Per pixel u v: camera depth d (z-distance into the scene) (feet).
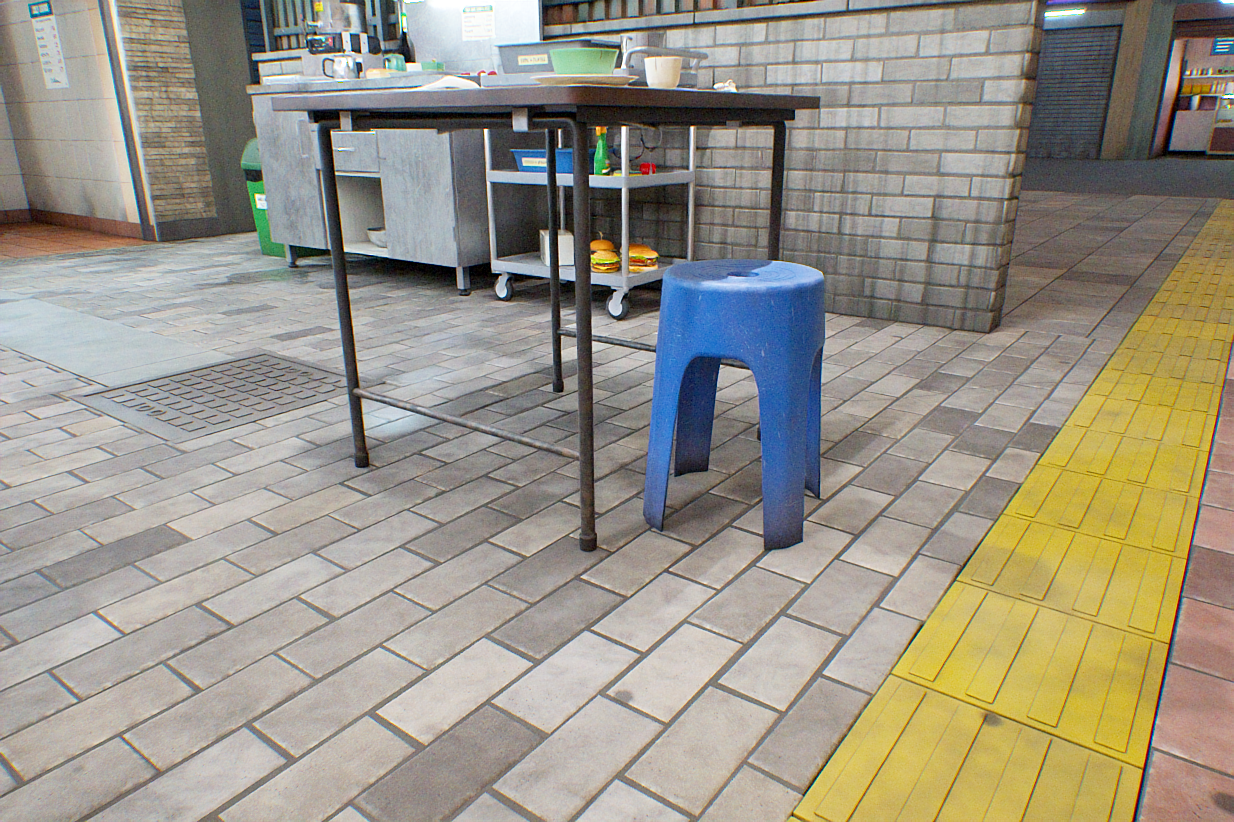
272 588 4.365
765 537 4.698
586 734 3.310
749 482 5.619
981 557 4.650
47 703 3.507
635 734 3.308
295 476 5.775
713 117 4.787
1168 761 3.157
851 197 9.986
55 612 4.166
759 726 3.350
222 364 8.470
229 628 4.037
